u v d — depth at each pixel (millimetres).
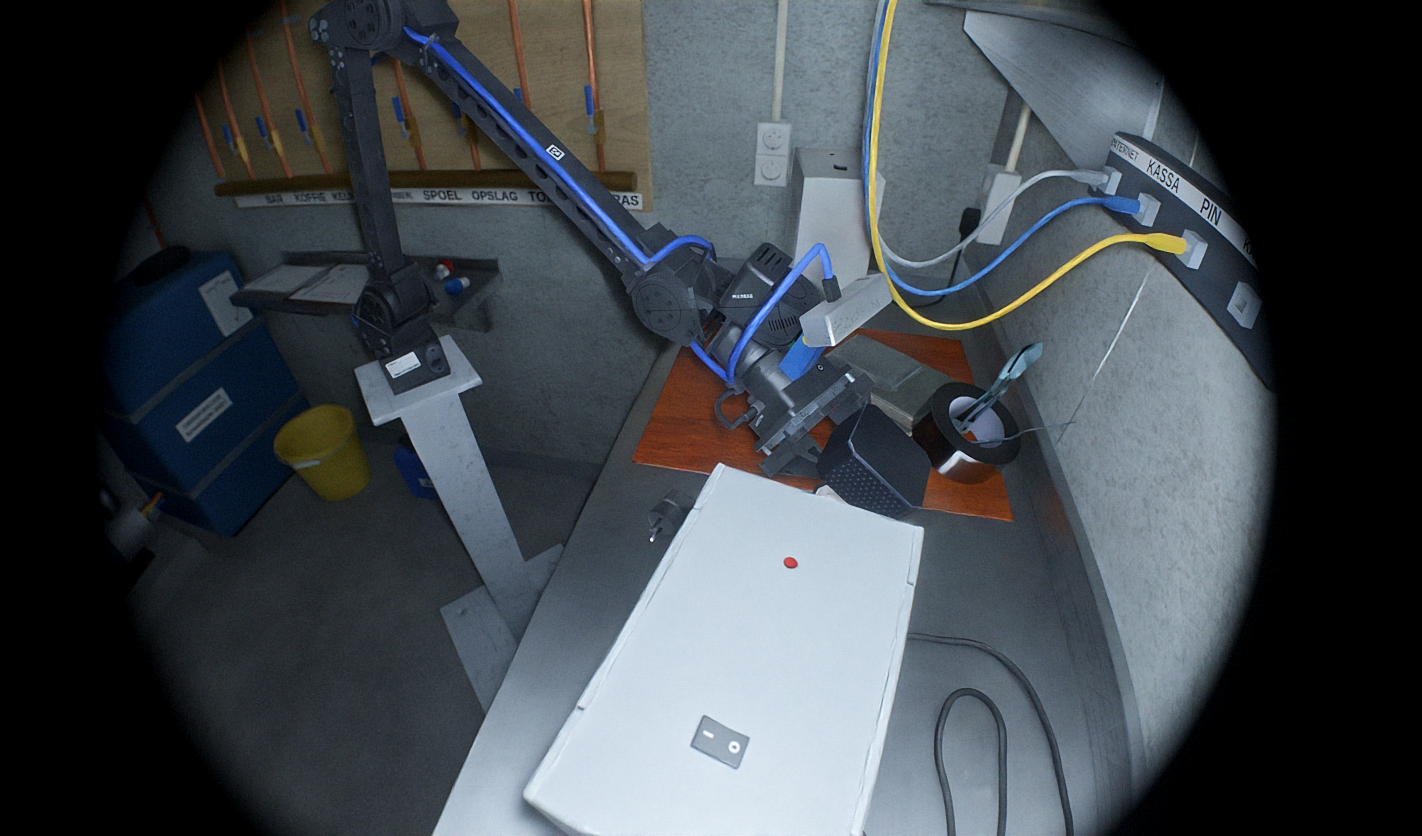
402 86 1016
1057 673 445
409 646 1389
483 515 1044
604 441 1707
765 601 260
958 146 922
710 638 246
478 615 1452
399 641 1400
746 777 200
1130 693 369
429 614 1466
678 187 1107
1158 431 407
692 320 474
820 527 294
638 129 1027
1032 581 521
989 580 526
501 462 1908
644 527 591
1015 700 430
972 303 906
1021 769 386
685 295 460
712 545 286
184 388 1404
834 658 237
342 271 1393
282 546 1642
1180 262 349
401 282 694
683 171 1082
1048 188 670
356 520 1730
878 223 1057
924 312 948
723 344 485
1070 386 573
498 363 1584
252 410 1661
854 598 260
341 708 1249
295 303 1278
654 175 1102
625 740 212
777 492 314
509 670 468
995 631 482
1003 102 852
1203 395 353
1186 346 379
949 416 611
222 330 1497
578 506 1767
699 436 700
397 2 410
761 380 475
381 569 1581
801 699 223
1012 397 691
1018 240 439
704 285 498
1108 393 493
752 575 272
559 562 558
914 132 927
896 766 398
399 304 709
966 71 836
